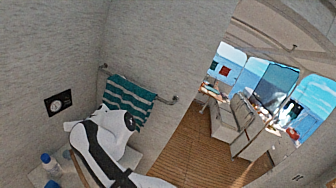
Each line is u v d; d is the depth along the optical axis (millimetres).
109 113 355
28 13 189
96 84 694
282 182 523
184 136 2111
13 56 198
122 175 170
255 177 1525
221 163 1723
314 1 196
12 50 189
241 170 1643
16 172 249
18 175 257
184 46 460
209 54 440
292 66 1252
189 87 516
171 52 486
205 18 393
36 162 362
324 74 667
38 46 268
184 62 484
